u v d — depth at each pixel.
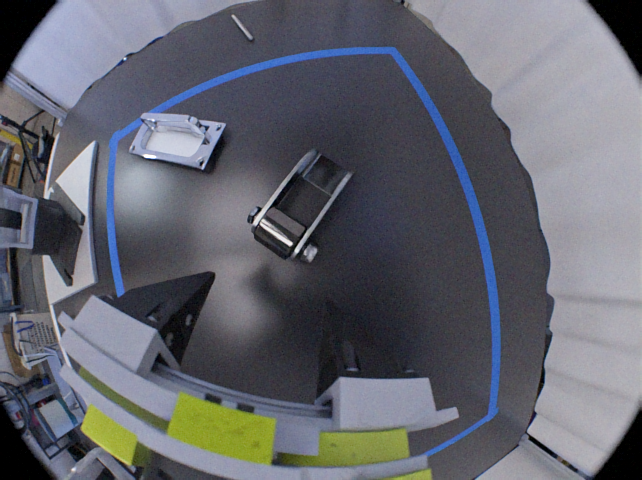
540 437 0.159
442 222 0.227
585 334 0.138
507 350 0.222
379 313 0.215
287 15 0.243
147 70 0.221
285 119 0.225
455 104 0.243
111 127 0.211
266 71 0.229
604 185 0.096
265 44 0.234
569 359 0.166
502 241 0.231
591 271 0.142
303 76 0.231
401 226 0.223
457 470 0.200
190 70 0.225
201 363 0.200
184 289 0.096
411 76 0.242
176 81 0.222
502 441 0.209
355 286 0.216
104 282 0.196
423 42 0.254
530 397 0.219
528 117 0.199
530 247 0.235
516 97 0.192
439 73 0.248
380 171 0.226
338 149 0.225
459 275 0.224
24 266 0.726
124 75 0.218
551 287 0.223
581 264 0.166
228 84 0.225
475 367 0.217
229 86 0.225
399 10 0.263
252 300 0.209
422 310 0.218
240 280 0.210
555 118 0.140
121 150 0.210
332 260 0.217
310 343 0.209
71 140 0.202
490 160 0.240
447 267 0.223
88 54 0.126
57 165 0.195
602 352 0.093
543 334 0.229
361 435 0.058
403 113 0.235
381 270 0.219
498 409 0.214
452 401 0.212
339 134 0.227
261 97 0.226
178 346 0.082
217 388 0.065
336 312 0.121
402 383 0.072
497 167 0.240
